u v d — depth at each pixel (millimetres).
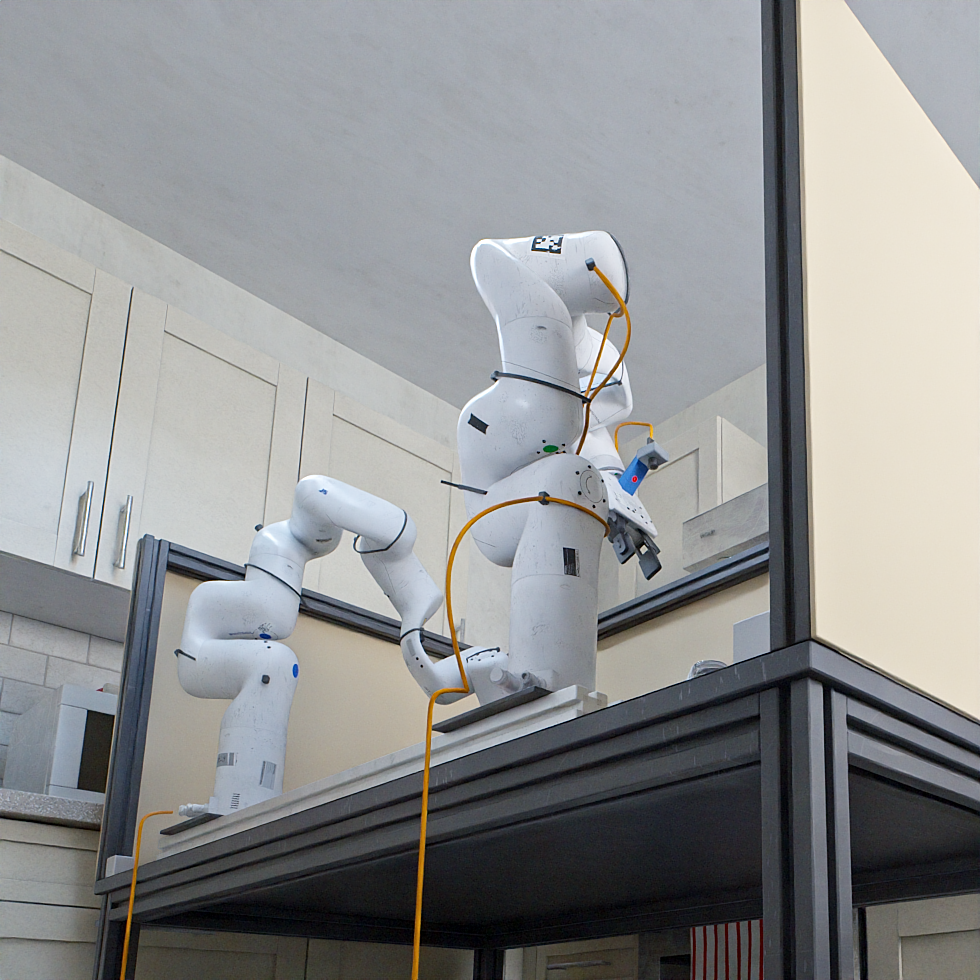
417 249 2624
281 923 1877
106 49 2089
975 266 1055
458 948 2197
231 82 2164
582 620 1050
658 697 818
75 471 2066
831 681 741
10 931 1670
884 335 866
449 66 2136
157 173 2385
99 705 1954
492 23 2048
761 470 2821
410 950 2254
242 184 2419
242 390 2381
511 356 1078
